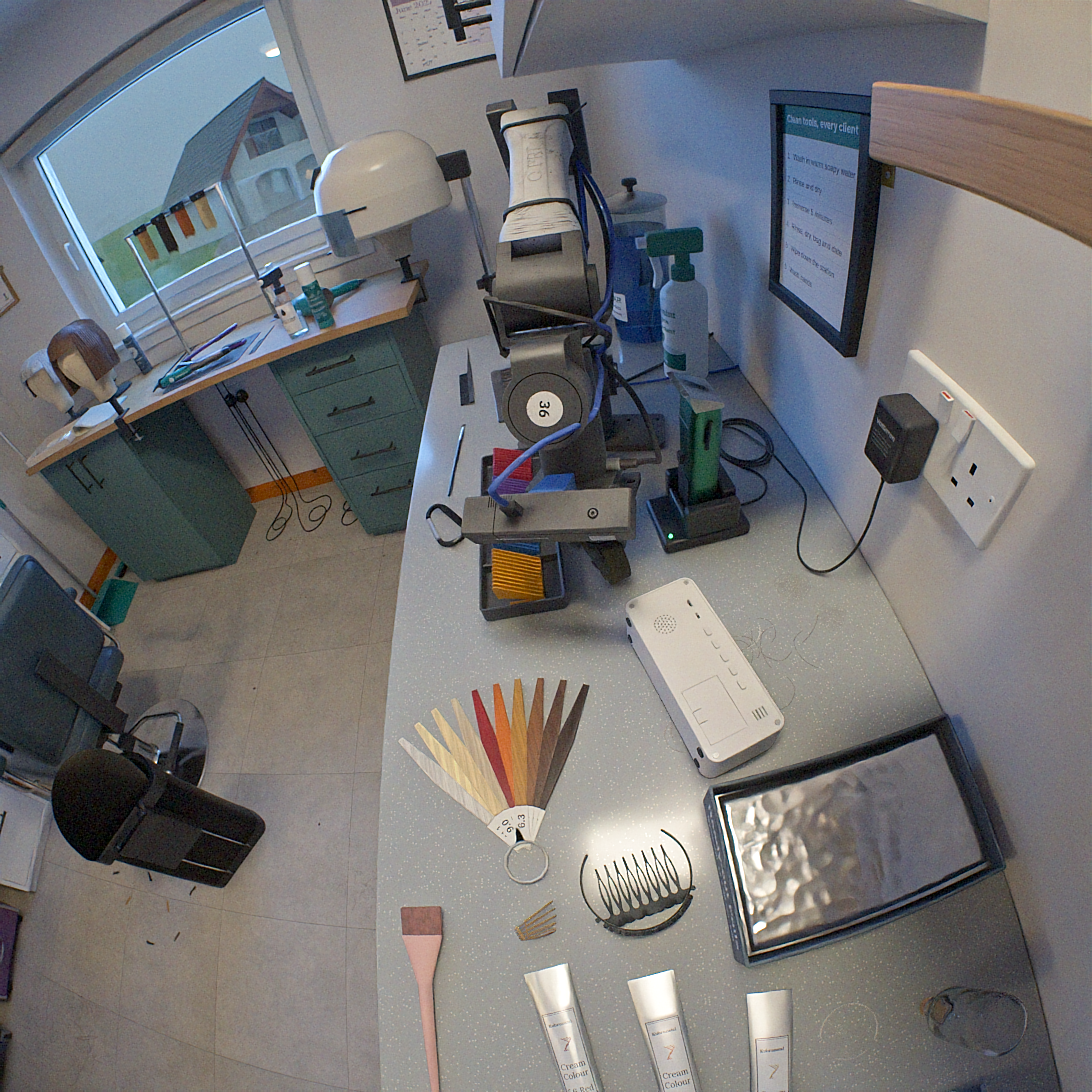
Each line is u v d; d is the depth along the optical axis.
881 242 0.316
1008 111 0.052
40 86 0.726
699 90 0.525
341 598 1.778
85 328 1.050
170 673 1.667
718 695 0.365
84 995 0.780
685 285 0.621
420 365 1.571
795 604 0.455
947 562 0.334
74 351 1.039
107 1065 0.631
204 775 1.345
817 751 0.359
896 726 0.353
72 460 1.416
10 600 0.761
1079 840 0.178
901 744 0.314
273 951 0.956
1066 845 0.188
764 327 0.606
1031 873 0.216
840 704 0.380
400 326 1.402
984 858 0.237
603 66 0.941
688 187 0.715
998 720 0.276
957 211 0.223
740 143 0.485
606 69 0.926
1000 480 0.250
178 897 1.056
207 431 1.989
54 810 0.687
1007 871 0.243
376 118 1.199
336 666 1.577
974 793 0.266
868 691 0.380
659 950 0.283
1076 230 0.050
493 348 0.922
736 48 0.388
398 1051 0.246
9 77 0.642
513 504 0.332
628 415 0.680
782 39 0.307
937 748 0.303
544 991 0.270
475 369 0.875
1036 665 0.237
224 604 1.873
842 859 0.272
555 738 0.409
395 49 1.027
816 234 0.397
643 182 0.972
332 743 1.386
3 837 0.969
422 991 0.273
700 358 0.696
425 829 0.374
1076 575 0.199
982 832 0.251
